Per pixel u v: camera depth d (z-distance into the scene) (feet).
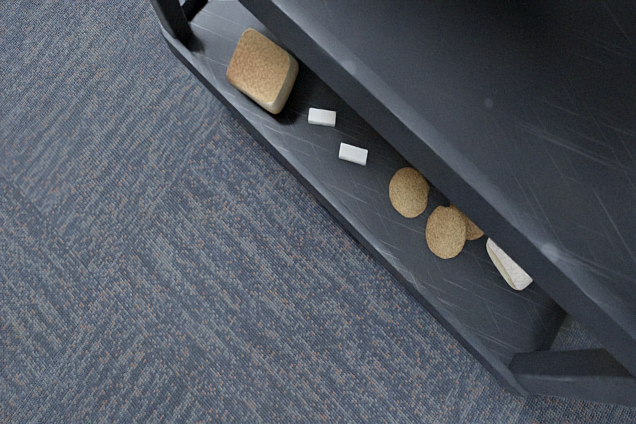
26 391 2.621
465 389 2.613
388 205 2.313
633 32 1.261
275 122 2.416
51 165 2.927
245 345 2.674
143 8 3.182
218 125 2.983
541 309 2.194
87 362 2.655
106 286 2.753
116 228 2.833
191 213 2.852
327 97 2.446
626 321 0.991
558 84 1.227
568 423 2.569
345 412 2.590
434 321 2.700
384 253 2.159
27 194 2.885
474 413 2.584
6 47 3.119
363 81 1.122
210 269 2.774
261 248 2.802
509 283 2.173
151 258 2.790
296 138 2.395
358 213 2.304
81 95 3.036
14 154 2.945
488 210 1.083
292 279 2.759
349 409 2.593
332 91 2.454
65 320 2.709
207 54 2.507
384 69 1.238
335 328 2.694
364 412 2.589
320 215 2.846
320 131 2.403
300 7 1.169
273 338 2.683
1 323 2.707
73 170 2.919
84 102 3.025
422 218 2.297
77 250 2.803
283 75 2.242
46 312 2.720
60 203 2.870
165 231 2.828
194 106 3.014
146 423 2.580
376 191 2.329
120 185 2.895
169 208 2.860
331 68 1.190
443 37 1.260
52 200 2.875
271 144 2.287
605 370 1.346
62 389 2.622
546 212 1.148
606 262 1.119
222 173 2.910
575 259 1.121
